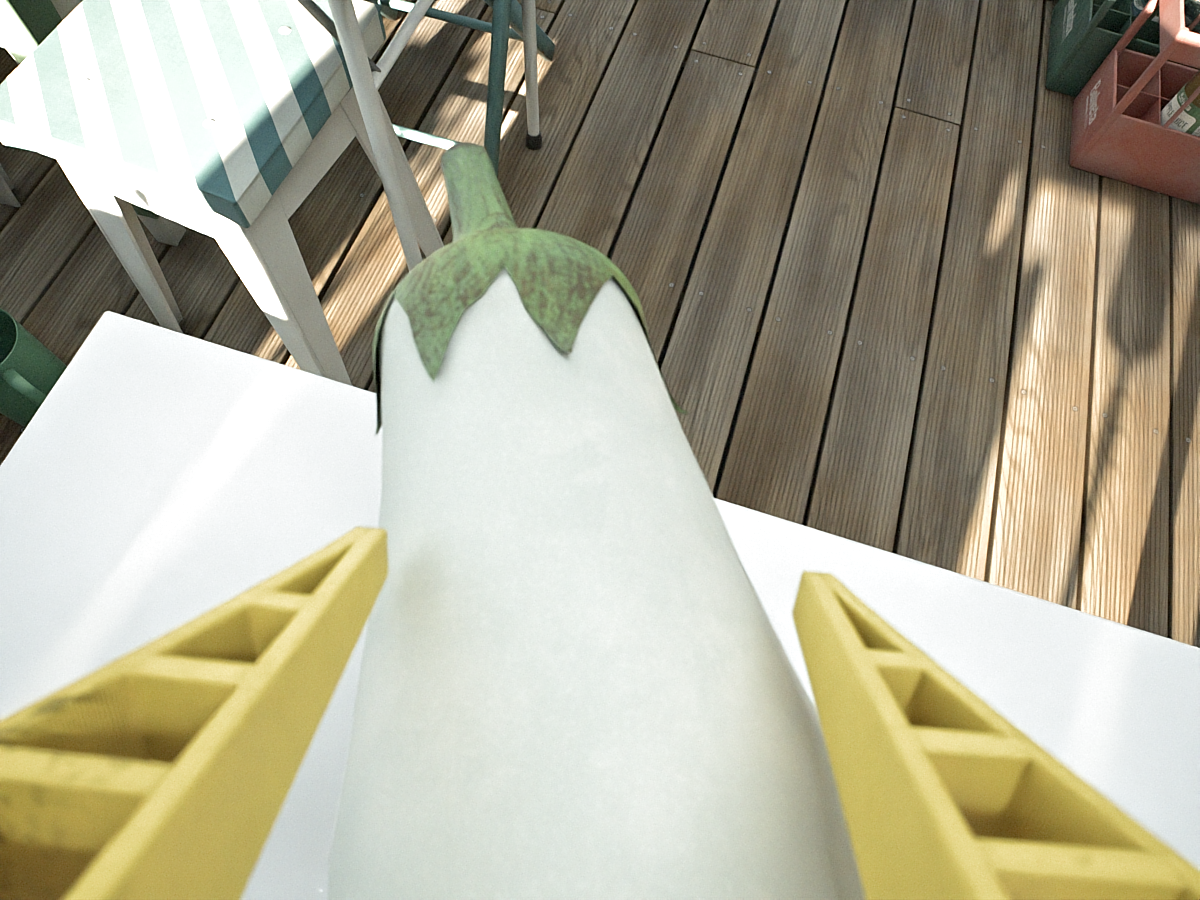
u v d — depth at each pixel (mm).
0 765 52
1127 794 279
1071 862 54
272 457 309
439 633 91
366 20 858
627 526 97
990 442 1226
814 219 1382
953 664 294
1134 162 1424
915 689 78
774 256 1343
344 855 86
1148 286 1374
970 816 68
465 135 1409
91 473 302
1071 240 1403
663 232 1348
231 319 1225
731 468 1179
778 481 1175
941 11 1634
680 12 1577
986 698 289
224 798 57
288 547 295
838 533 1149
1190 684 296
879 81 1534
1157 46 1415
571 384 108
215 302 1237
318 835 257
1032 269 1370
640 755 78
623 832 73
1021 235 1418
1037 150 1488
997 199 1431
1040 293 1350
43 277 1235
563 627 87
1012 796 67
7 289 1222
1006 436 1232
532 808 75
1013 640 299
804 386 1244
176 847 50
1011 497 1189
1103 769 282
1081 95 1514
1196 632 1123
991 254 1378
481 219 136
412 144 1392
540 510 96
